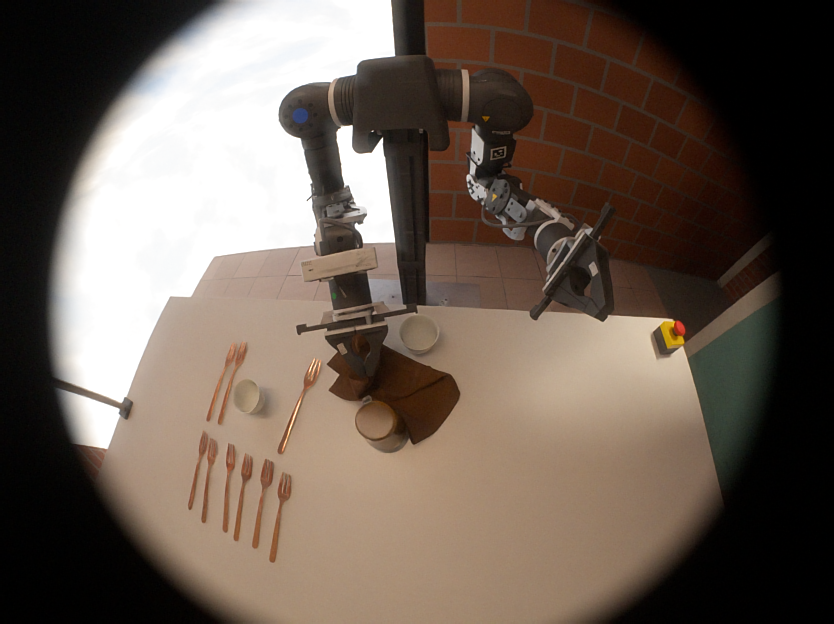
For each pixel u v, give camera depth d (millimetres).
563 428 365
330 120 304
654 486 250
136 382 408
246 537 248
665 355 410
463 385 428
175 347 481
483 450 361
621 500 257
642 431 325
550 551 234
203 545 215
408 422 358
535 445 355
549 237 272
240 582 189
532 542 251
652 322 467
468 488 326
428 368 428
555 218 285
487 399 411
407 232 513
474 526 285
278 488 316
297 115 282
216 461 330
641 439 316
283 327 509
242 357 465
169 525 220
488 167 442
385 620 179
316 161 378
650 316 1363
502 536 268
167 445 325
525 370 435
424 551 263
